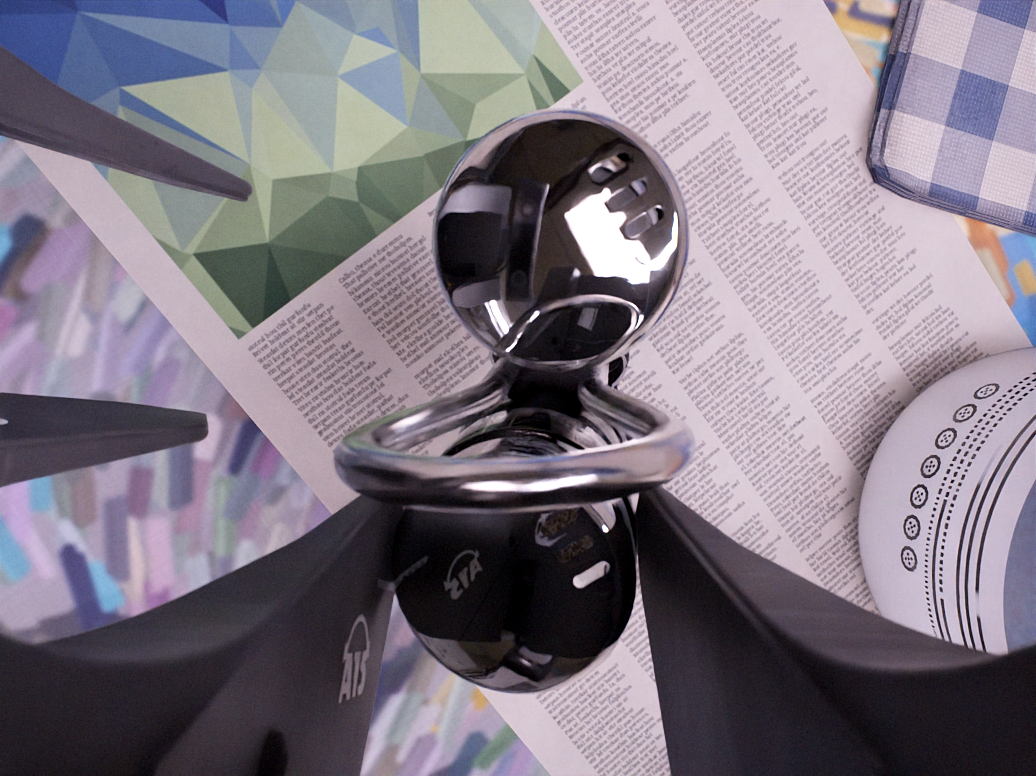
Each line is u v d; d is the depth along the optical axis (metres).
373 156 0.338
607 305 0.121
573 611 0.125
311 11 0.329
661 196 0.118
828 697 0.066
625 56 0.354
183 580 0.337
